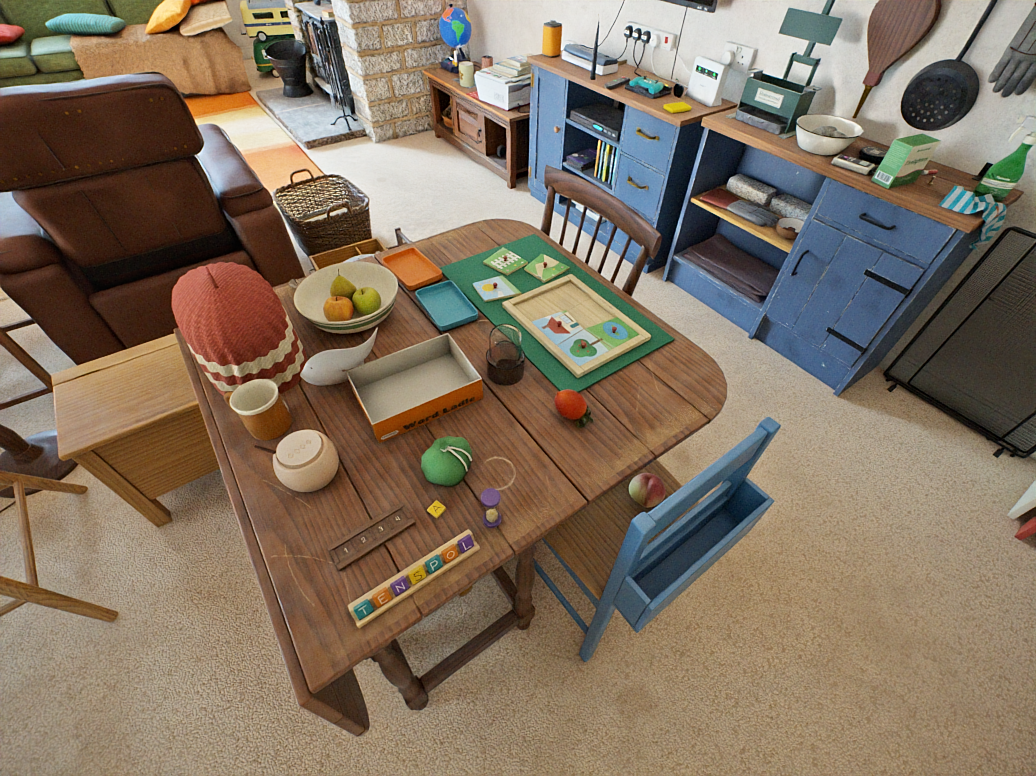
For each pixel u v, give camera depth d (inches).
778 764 47.26
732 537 36.27
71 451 49.17
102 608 54.01
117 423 51.59
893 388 80.82
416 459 35.79
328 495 33.68
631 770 46.71
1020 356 66.44
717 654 53.57
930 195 60.37
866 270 67.49
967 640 55.12
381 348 43.73
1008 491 68.21
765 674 52.37
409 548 31.21
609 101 105.38
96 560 59.51
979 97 61.17
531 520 32.66
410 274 51.23
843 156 65.57
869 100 70.30
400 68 136.49
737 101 85.75
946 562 61.14
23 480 58.06
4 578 47.25
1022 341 65.58
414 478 34.70
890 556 61.51
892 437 74.19
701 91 83.63
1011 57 56.19
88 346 71.78
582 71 95.37
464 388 37.75
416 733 48.35
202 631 54.31
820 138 65.97
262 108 161.60
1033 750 48.54
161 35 153.30
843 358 75.62
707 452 71.70
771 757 47.61
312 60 166.08
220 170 76.04
